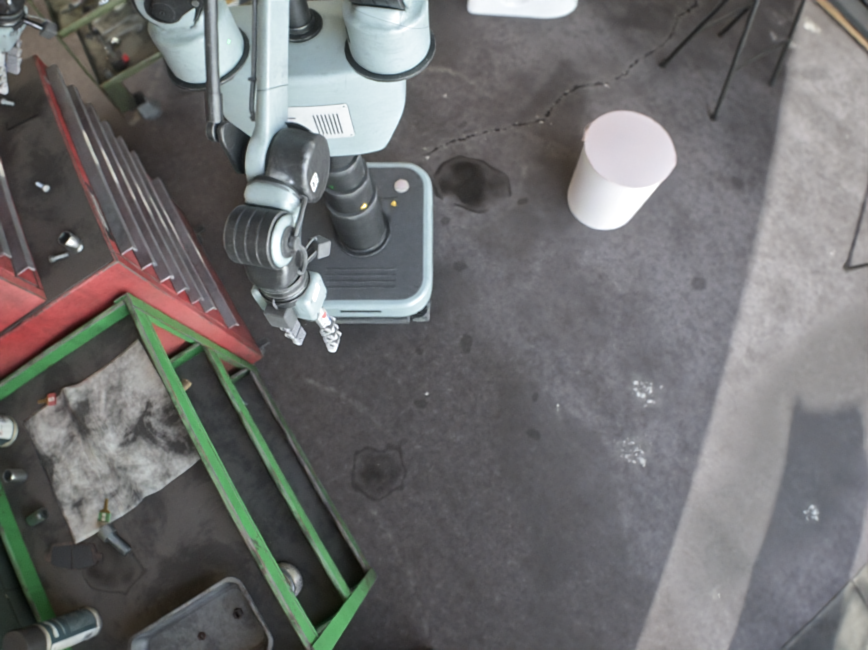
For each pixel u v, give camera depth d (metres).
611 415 1.770
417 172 1.767
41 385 0.971
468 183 2.025
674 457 1.727
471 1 2.227
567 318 1.868
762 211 1.978
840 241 1.940
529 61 2.189
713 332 1.845
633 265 1.921
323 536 1.526
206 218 2.004
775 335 1.838
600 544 1.656
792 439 1.733
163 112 2.154
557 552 1.652
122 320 1.005
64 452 0.933
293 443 1.561
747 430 1.746
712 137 2.075
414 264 1.674
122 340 0.994
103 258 0.905
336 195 1.357
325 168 0.613
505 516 1.686
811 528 1.647
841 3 1.355
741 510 1.673
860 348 1.818
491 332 1.858
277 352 1.850
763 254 1.927
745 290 1.887
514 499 1.700
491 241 1.956
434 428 1.768
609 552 1.648
